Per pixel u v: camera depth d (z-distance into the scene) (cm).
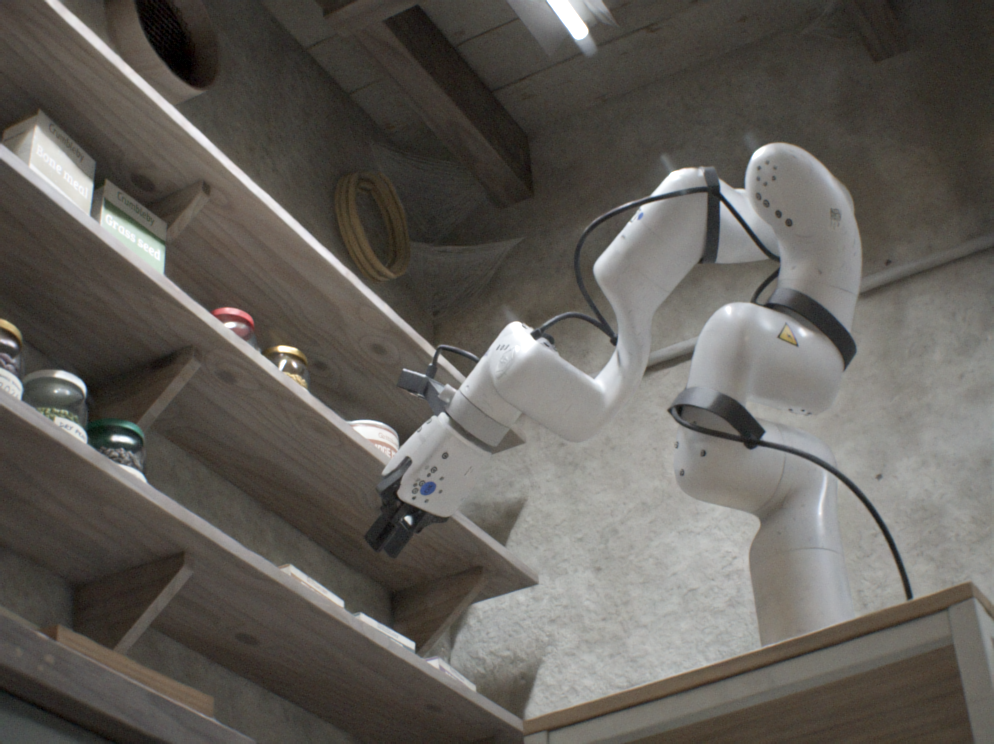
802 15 331.0
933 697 141.3
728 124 330.2
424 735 262.2
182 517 196.4
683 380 306.0
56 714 117.8
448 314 344.0
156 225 229.8
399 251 329.7
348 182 320.0
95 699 117.6
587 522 301.8
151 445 237.3
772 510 158.1
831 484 157.5
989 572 256.9
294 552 264.4
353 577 279.3
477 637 301.9
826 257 159.1
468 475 187.4
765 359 154.8
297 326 269.5
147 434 237.3
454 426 185.4
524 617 298.8
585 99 349.5
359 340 274.1
